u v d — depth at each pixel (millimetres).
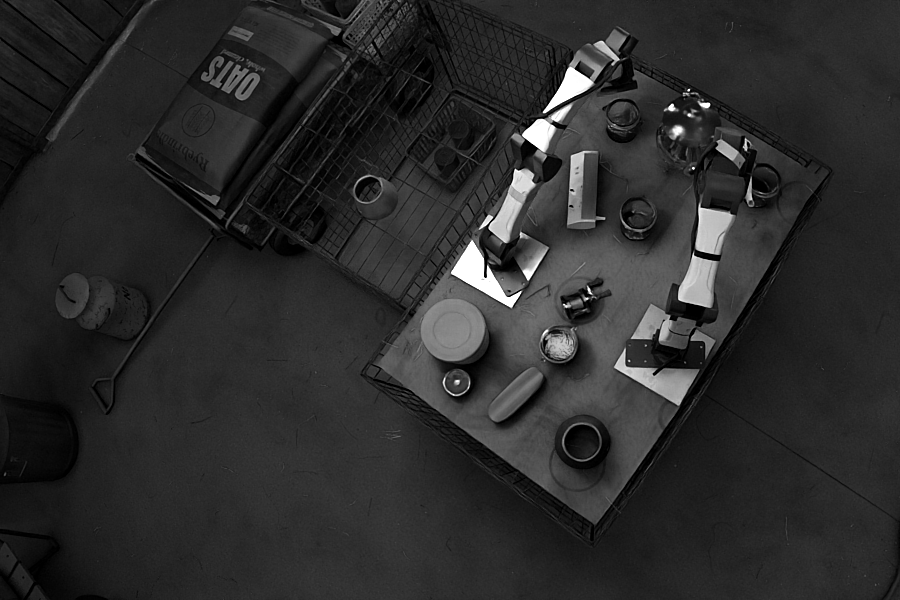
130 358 2860
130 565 2630
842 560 2047
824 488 2127
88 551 2690
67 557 2708
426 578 2366
